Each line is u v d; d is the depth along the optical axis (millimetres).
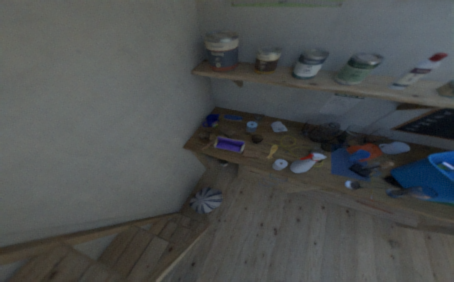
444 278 1124
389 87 564
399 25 476
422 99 521
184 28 603
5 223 350
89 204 535
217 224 1433
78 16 321
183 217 1374
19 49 271
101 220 618
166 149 844
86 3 324
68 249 430
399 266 1179
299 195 1558
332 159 884
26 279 393
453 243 1247
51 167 387
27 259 424
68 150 407
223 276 1201
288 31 587
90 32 349
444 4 411
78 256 418
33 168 356
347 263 1207
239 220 1445
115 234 739
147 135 660
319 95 822
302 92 840
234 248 1310
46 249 423
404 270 1163
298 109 977
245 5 553
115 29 391
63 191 438
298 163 743
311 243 1301
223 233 1385
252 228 1396
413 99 526
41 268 406
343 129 1019
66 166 418
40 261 416
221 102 1179
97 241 646
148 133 661
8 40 257
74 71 352
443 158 730
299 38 598
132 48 450
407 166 720
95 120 438
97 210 578
